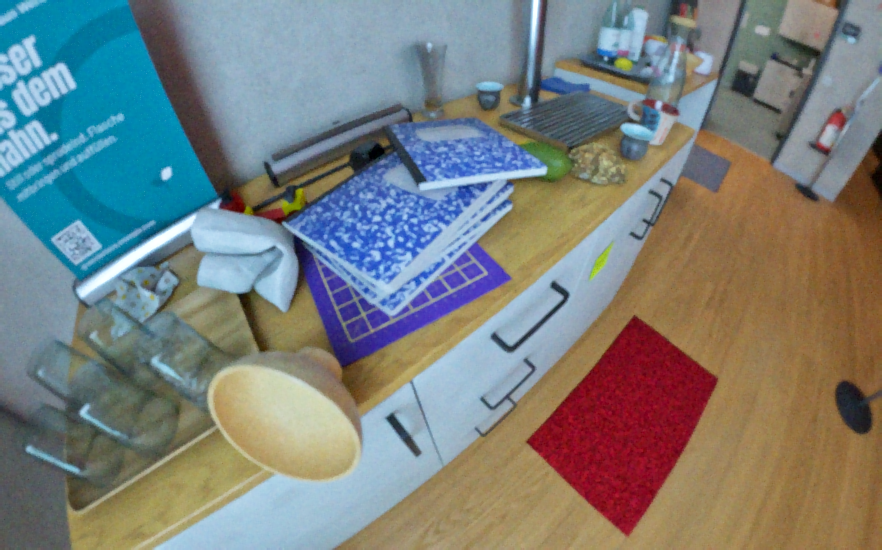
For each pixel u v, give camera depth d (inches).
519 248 16.26
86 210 12.46
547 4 23.29
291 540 16.52
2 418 12.58
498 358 19.78
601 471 35.59
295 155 21.82
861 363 36.54
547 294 18.86
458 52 29.09
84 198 12.09
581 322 38.19
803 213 71.91
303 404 10.15
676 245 64.28
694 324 49.90
